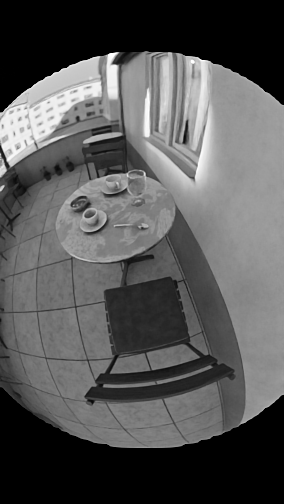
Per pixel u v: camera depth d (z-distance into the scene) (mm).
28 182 2110
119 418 432
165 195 629
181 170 743
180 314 579
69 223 547
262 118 115
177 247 1197
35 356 698
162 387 213
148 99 690
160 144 931
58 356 763
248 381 306
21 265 1204
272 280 310
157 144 929
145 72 338
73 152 2089
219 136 341
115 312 584
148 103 736
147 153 1237
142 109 856
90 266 1226
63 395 506
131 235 508
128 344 508
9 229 1531
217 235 607
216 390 582
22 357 632
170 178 936
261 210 314
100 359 807
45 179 2265
